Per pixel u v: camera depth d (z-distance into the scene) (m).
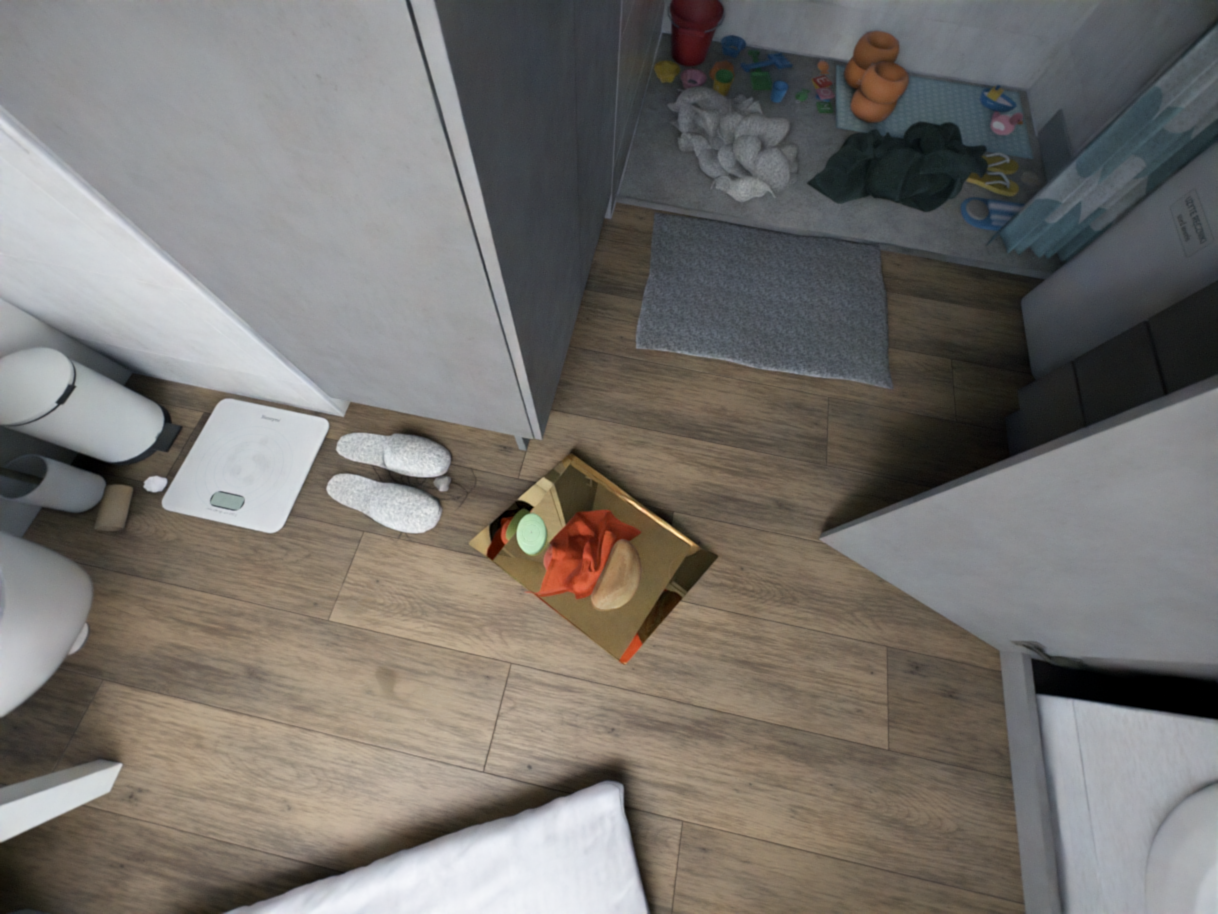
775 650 1.002
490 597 1.024
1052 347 1.222
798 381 1.249
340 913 0.754
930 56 1.705
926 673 0.994
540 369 0.889
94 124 0.477
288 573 1.030
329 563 1.041
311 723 0.927
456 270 0.571
